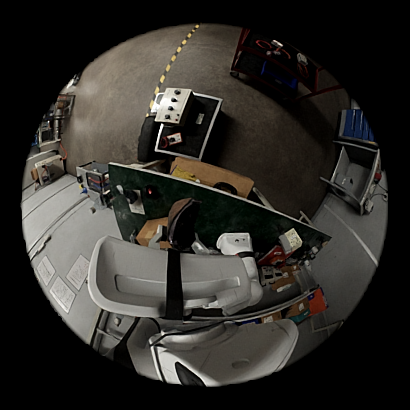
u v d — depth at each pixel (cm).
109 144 95.5
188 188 44.4
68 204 69.5
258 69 32.6
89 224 75.4
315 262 100.0
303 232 56.3
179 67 44.5
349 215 55.7
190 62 40.2
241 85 58.0
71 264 30.9
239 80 54.0
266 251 66.6
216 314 55.1
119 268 5.9
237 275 11.9
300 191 118.9
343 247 54.1
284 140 87.2
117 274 5.4
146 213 53.1
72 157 92.6
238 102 72.0
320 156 83.0
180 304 5.4
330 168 86.3
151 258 8.7
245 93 63.8
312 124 62.1
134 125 86.4
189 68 46.5
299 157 93.8
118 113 72.1
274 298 70.3
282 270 80.9
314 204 127.3
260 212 48.6
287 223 51.7
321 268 81.3
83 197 96.4
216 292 8.7
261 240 59.6
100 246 5.9
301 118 63.7
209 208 48.9
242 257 46.4
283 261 65.4
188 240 15.4
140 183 43.9
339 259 53.6
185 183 43.3
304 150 86.7
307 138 76.3
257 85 54.0
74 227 58.0
